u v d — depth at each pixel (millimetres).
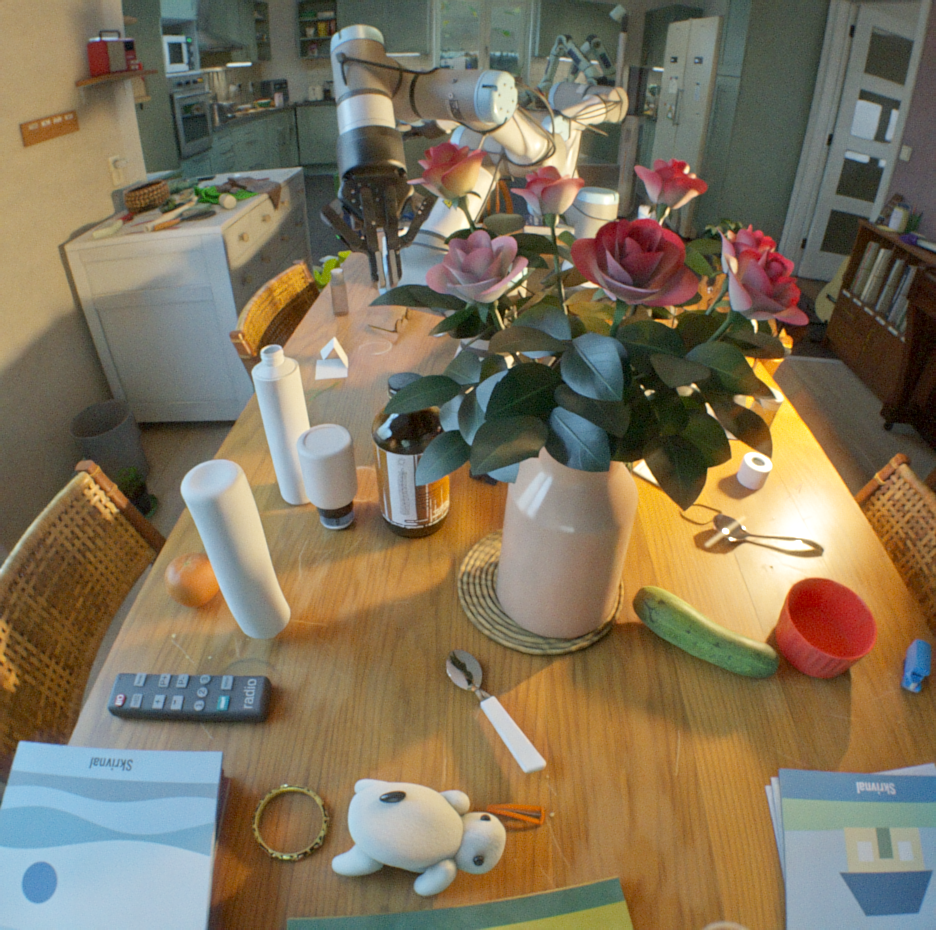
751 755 471
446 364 1014
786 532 707
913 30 2680
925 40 2081
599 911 358
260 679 500
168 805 375
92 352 1858
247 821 411
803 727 491
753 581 640
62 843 332
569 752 479
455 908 359
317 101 5835
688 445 348
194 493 414
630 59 5989
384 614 592
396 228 575
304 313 1358
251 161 4724
